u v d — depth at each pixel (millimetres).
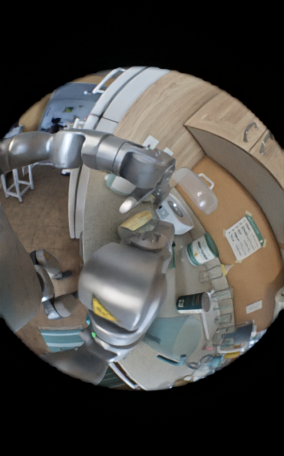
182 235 513
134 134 316
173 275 309
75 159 101
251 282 219
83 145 86
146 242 87
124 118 229
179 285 295
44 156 73
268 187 94
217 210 451
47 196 1011
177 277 313
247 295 210
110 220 301
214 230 468
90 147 82
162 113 219
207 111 128
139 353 96
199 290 334
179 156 472
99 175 418
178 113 211
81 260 921
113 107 171
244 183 266
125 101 152
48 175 1176
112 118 225
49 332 235
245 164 156
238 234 338
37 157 63
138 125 275
